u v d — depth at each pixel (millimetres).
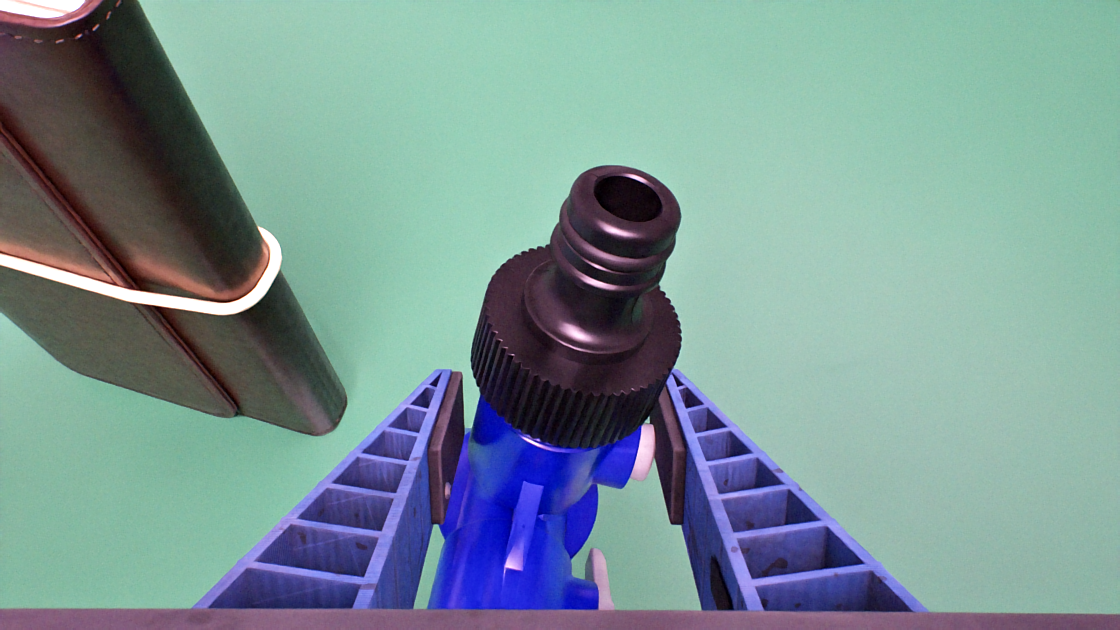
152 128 157
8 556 264
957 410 279
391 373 292
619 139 343
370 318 304
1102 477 266
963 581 252
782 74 359
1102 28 366
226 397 267
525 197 330
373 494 111
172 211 174
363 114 354
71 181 174
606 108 352
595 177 115
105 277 206
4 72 146
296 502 270
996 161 331
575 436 128
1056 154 332
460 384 155
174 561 262
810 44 367
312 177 338
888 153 335
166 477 276
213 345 233
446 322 302
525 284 129
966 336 293
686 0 384
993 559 255
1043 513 261
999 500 264
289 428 280
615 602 251
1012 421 277
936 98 349
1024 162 331
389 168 339
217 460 278
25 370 297
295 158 343
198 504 271
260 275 208
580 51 369
